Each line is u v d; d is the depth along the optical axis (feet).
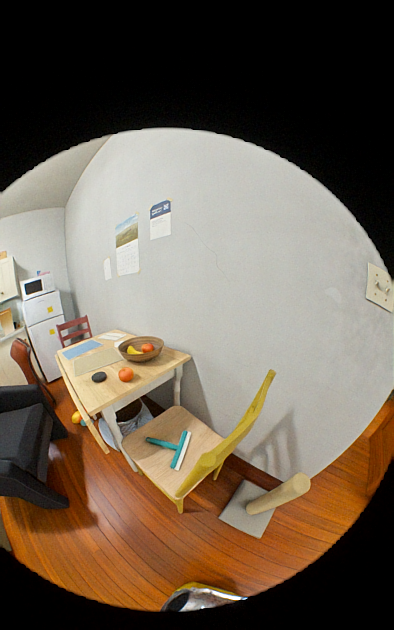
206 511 2.129
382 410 2.219
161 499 2.435
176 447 2.017
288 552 0.792
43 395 2.968
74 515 1.878
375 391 0.569
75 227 3.816
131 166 1.171
